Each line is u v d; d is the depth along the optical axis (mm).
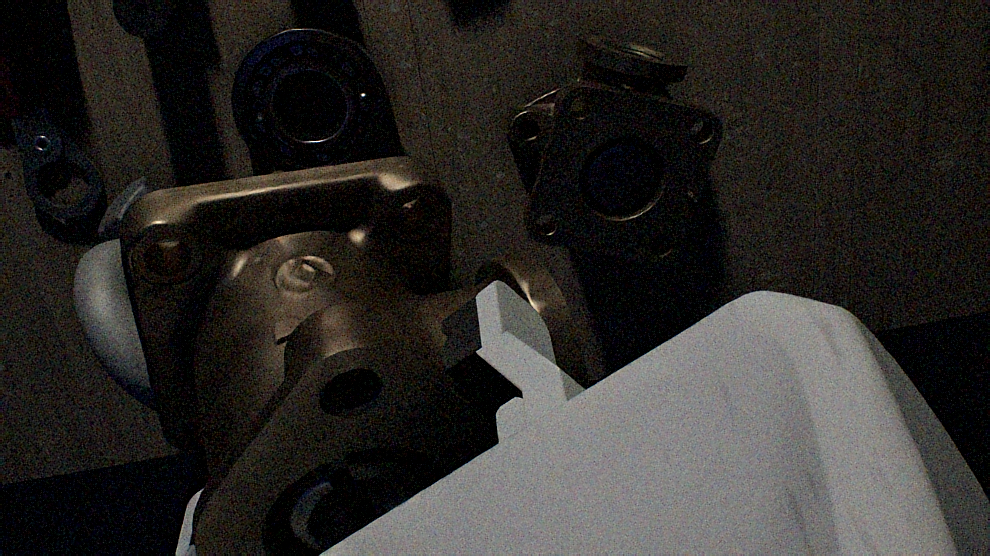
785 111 452
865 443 82
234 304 185
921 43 443
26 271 457
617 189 392
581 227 395
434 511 124
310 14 415
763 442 93
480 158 450
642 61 380
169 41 415
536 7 421
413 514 127
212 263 190
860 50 442
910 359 1498
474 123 442
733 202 471
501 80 434
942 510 77
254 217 193
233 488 153
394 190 196
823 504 81
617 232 397
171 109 429
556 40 428
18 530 1507
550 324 180
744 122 453
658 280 487
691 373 106
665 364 110
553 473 112
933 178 474
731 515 91
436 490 127
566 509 107
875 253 490
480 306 164
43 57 408
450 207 204
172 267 191
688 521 94
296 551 177
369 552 128
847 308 503
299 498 163
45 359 479
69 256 456
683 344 110
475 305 165
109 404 493
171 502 1506
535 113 430
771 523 87
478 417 164
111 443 504
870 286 498
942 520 75
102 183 441
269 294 182
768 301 105
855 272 494
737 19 431
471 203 460
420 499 129
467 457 170
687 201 393
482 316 161
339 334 144
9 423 494
